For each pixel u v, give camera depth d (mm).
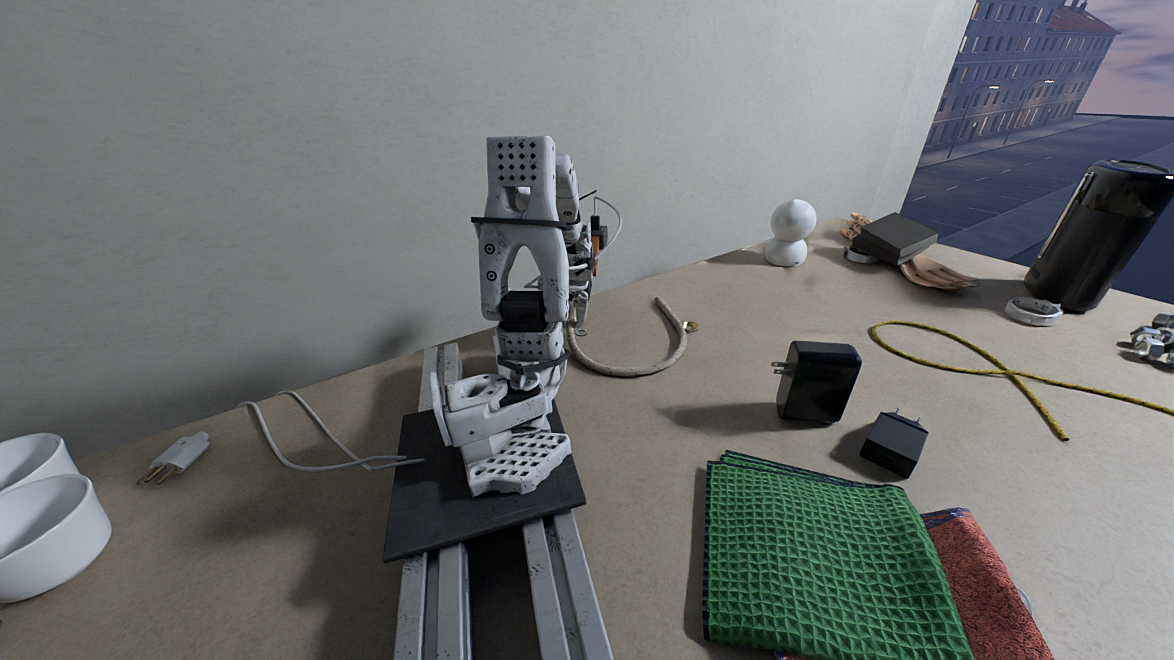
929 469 387
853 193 1201
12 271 431
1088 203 568
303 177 523
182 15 415
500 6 552
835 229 945
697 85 766
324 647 279
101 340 491
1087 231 569
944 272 703
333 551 336
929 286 664
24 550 283
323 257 574
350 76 504
